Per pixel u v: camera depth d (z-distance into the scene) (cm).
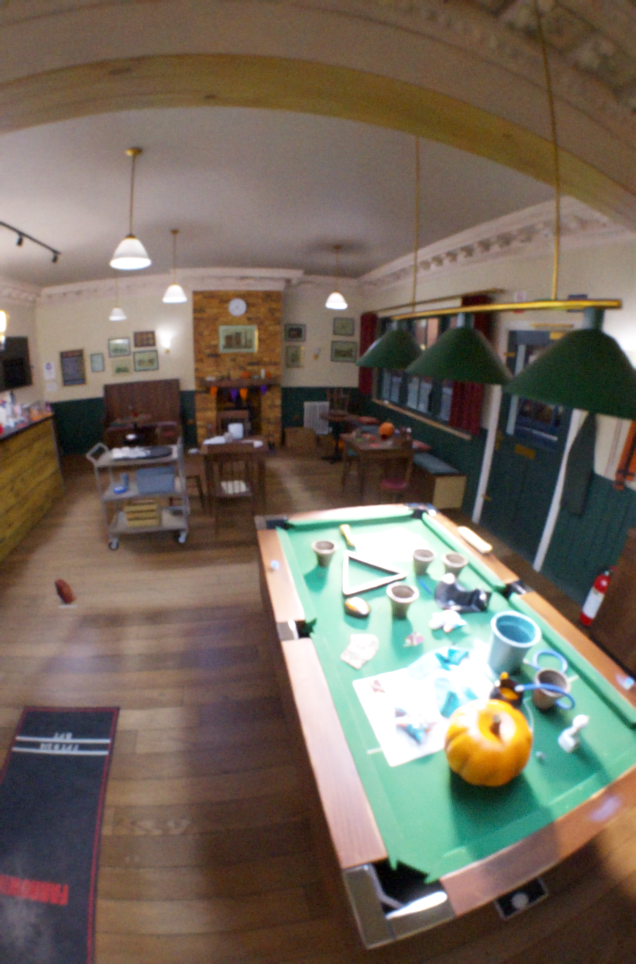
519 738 70.0
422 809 68.1
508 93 65.3
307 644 116.5
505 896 64.2
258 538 182.8
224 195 238.8
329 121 139.7
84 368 564.8
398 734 88.4
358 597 146.6
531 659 110.8
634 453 193.4
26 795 110.3
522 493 316.8
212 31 47.1
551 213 198.0
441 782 74.3
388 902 46.6
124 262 188.3
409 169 188.5
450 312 98.7
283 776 141.9
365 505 427.9
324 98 71.9
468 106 66.9
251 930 79.0
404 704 97.9
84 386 577.3
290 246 395.8
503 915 57.7
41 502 372.3
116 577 278.8
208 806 125.5
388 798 71.5
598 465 229.8
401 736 87.8
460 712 80.8
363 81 62.8
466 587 152.1
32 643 199.8
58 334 529.7
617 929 55.8
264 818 122.7
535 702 92.1
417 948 71.1
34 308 495.6
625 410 46.0
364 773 74.8
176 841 108.8
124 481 321.1
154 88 60.1
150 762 141.5
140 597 257.8
